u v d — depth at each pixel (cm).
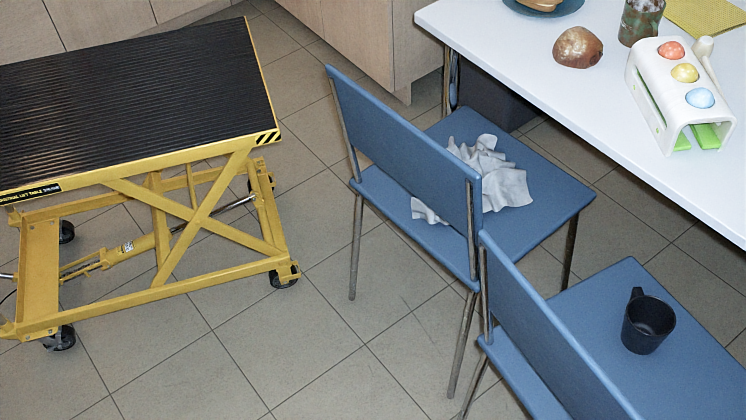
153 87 161.9
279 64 268.0
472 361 182.5
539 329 102.7
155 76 164.5
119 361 186.9
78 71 167.1
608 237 207.1
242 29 175.4
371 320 191.9
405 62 233.4
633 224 209.9
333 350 186.3
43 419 177.0
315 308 195.2
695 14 153.9
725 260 200.0
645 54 132.8
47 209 204.0
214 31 175.4
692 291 193.6
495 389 177.1
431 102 249.9
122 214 221.2
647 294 139.8
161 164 148.8
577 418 107.1
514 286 103.4
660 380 127.7
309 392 178.7
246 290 200.2
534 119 241.8
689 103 122.6
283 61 269.1
